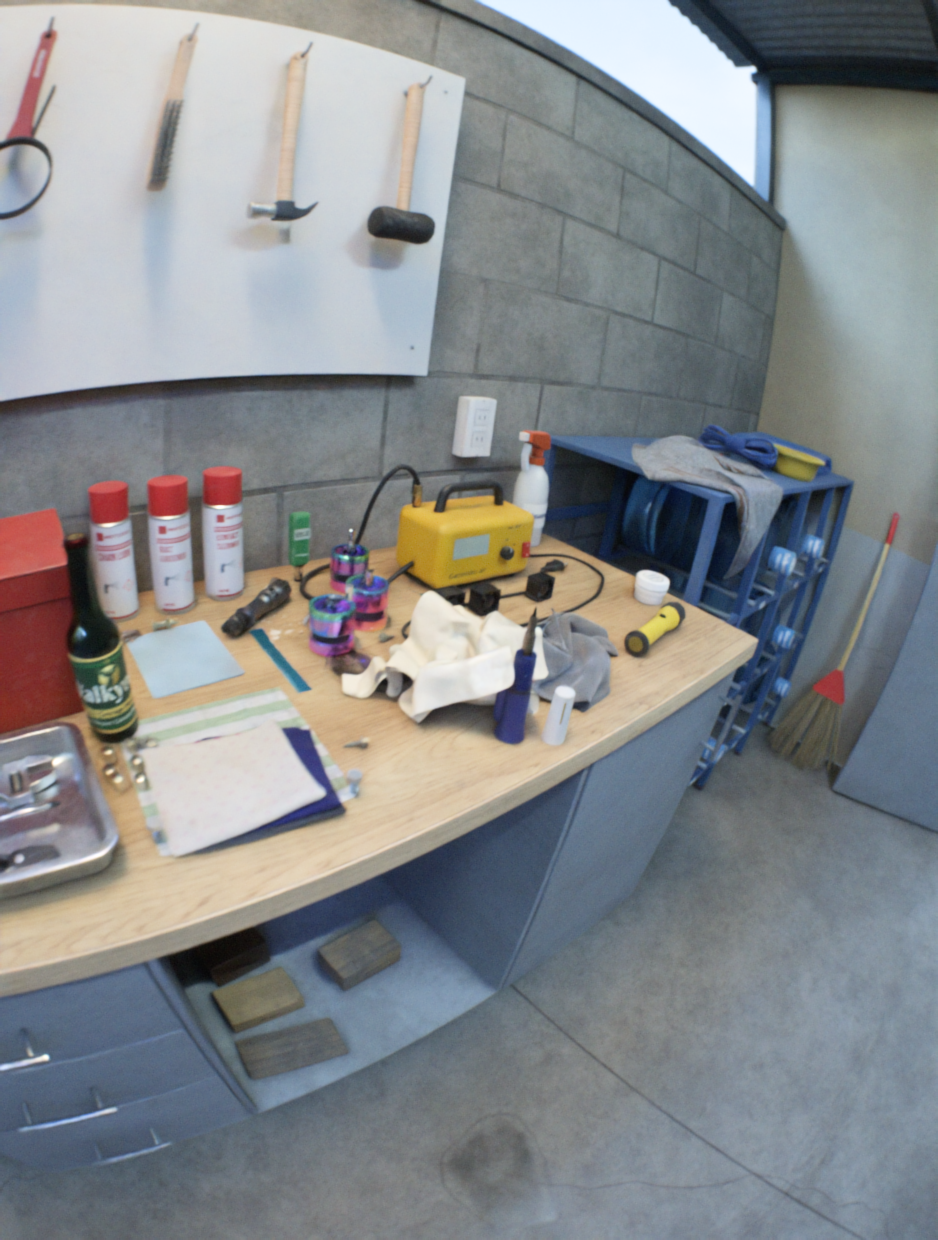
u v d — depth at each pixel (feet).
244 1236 1.532
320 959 3.335
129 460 2.587
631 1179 2.097
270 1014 2.855
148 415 2.560
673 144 3.906
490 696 2.195
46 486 2.342
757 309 5.788
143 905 1.272
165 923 1.240
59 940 1.073
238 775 1.769
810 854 4.982
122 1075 1.408
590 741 2.232
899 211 4.245
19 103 1.312
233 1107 2.022
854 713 6.205
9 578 1.578
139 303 2.204
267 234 2.429
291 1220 1.723
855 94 3.918
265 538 3.270
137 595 2.850
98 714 1.756
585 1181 2.124
